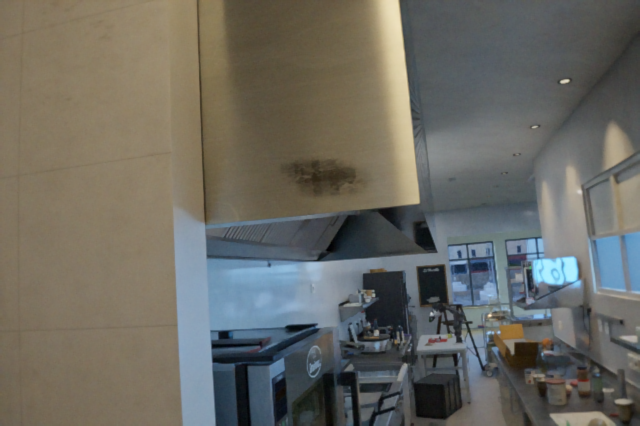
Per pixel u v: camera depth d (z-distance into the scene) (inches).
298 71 38.10
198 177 38.21
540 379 135.60
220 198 38.53
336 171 36.55
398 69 36.24
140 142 35.24
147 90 35.57
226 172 38.64
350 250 175.14
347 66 37.20
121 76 36.25
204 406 35.33
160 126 34.99
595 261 150.75
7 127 38.40
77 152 36.48
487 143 190.25
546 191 205.74
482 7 87.67
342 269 254.23
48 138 37.28
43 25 38.64
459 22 92.81
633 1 87.71
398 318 303.91
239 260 110.79
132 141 35.42
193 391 34.07
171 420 32.47
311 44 38.08
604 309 142.97
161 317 33.42
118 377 33.73
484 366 334.13
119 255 34.69
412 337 349.79
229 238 88.37
